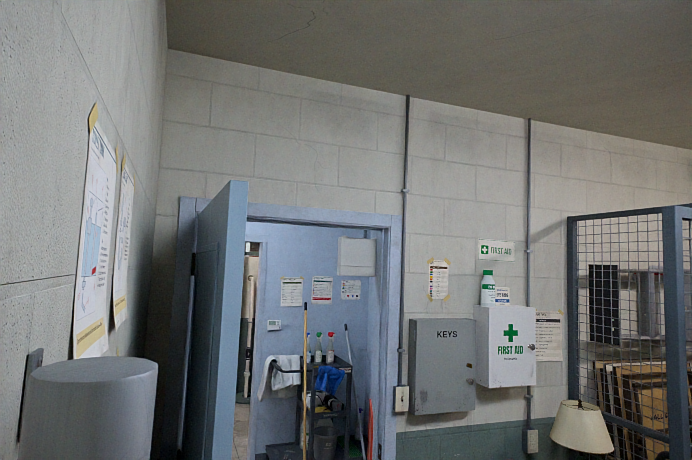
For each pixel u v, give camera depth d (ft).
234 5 5.133
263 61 6.507
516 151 8.373
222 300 3.384
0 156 0.806
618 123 8.582
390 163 7.395
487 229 8.017
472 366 7.401
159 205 6.070
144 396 0.266
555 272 8.519
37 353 1.059
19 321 0.970
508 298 7.804
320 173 6.938
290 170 6.766
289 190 6.740
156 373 0.279
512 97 7.483
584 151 8.995
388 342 7.120
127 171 2.607
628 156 9.435
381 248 7.419
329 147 7.021
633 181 9.440
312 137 6.929
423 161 7.628
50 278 1.180
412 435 7.211
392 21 5.323
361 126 7.246
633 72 6.446
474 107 7.995
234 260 3.432
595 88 7.024
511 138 8.350
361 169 7.196
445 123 7.841
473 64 6.345
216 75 6.461
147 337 5.913
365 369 14.840
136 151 3.058
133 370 0.269
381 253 7.406
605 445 6.954
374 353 7.485
